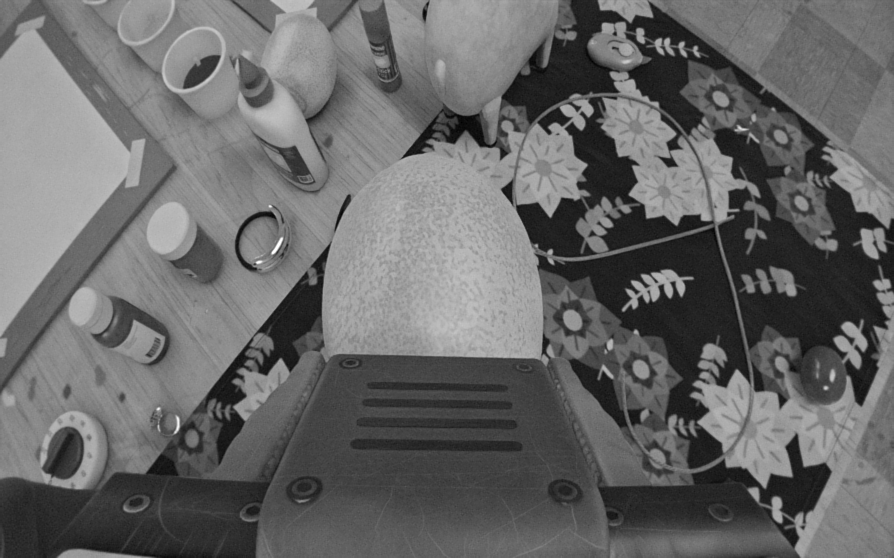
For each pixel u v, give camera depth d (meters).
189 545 0.068
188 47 0.520
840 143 1.319
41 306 0.478
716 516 0.080
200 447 0.436
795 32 1.431
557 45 0.539
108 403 0.452
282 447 0.119
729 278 0.454
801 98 1.364
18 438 0.446
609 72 0.526
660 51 0.531
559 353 0.445
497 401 0.061
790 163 0.487
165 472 0.431
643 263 0.465
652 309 0.452
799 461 0.408
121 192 0.510
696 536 0.076
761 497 0.402
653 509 0.081
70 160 0.526
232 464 0.107
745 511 0.081
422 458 0.050
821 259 0.457
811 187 0.478
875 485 1.069
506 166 0.500
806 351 0.434
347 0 0.565
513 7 0.388
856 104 1.353
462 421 0.057
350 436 0.053
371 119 0.525
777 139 0.495
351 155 0.514
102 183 0.514
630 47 0.518
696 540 0.075
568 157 0.500
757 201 0.477
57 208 0.509
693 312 0.449
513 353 0.150
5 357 0.464
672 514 0.080
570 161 0.498
